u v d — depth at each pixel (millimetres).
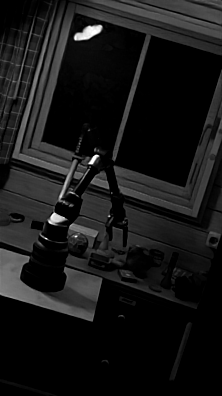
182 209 3592
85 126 3265
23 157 3707
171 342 3273
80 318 2742
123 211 3296
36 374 3436
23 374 3449
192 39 3445
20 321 3402
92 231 3657
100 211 3723
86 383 3393
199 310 1580
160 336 3278
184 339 1890
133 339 3307
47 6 3466
